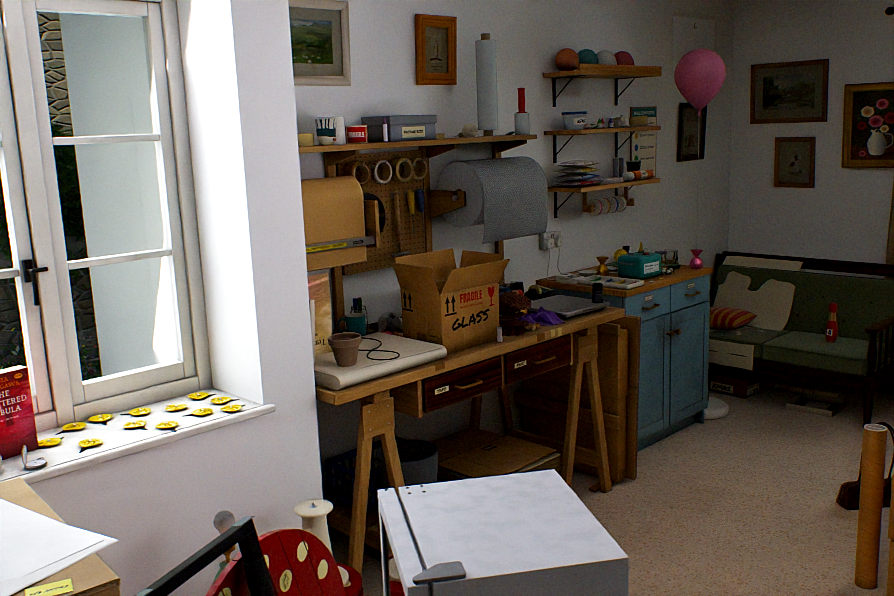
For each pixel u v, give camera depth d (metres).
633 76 4.775
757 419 5.044
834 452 4.516
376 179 3.696
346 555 3.625
